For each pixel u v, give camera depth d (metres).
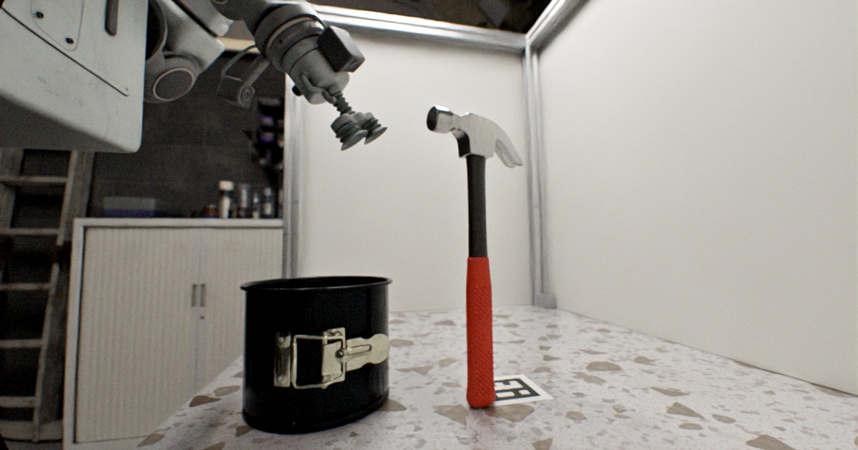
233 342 1.643
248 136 2.097
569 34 0.912
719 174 0.526
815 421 0.324
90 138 0.342
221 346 1.630
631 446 0.292
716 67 0.531
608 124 0.767
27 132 0.322
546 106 1.028
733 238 0.505
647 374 0.455
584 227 0.851
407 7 2.488
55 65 0.291
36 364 1.842
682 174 0.587
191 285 1.617
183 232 1.630
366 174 0.960
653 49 0.647
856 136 0.376
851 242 0.381
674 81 0.603
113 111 0.362
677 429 0.317
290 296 0.329
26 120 0.293
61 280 1.733
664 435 0.308
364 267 0.940
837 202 0.393
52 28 0.285
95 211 1.957
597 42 0.802
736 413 0.345
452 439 0.308
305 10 0.323
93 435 1.493
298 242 0.870
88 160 1.906
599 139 0.796
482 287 0.375
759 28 0.473
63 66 0.299
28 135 0.330
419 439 0.309
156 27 0.456
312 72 0.326
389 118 0.987
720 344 0.523
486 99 1.060
